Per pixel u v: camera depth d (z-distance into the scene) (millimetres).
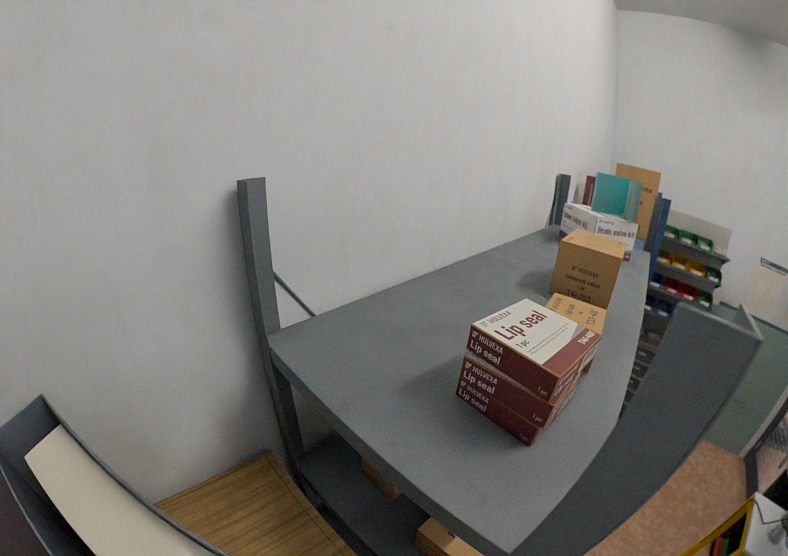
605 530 101
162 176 269
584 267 498
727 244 1455
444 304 513
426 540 355
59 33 125
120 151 227
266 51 292
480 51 548
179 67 236
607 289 475
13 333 176
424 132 518
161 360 324
